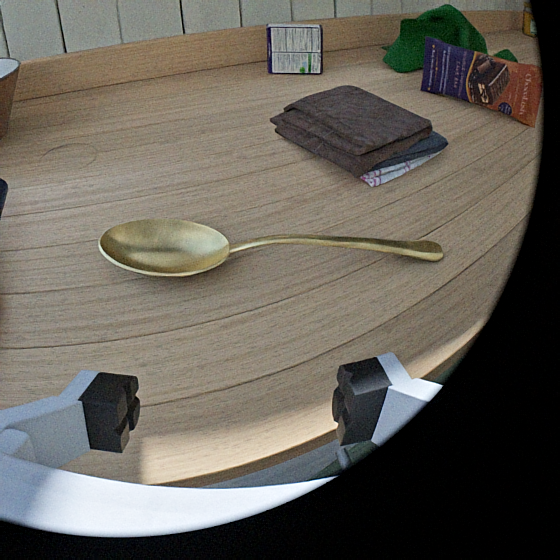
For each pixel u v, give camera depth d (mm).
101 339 183
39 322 198
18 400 145
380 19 593
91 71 583
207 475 98
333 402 61
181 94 515
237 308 188
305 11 594
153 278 223
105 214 294
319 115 325
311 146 312
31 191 340
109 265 240
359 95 343
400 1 599
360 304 162
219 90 509
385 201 236
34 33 569
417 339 124
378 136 258
